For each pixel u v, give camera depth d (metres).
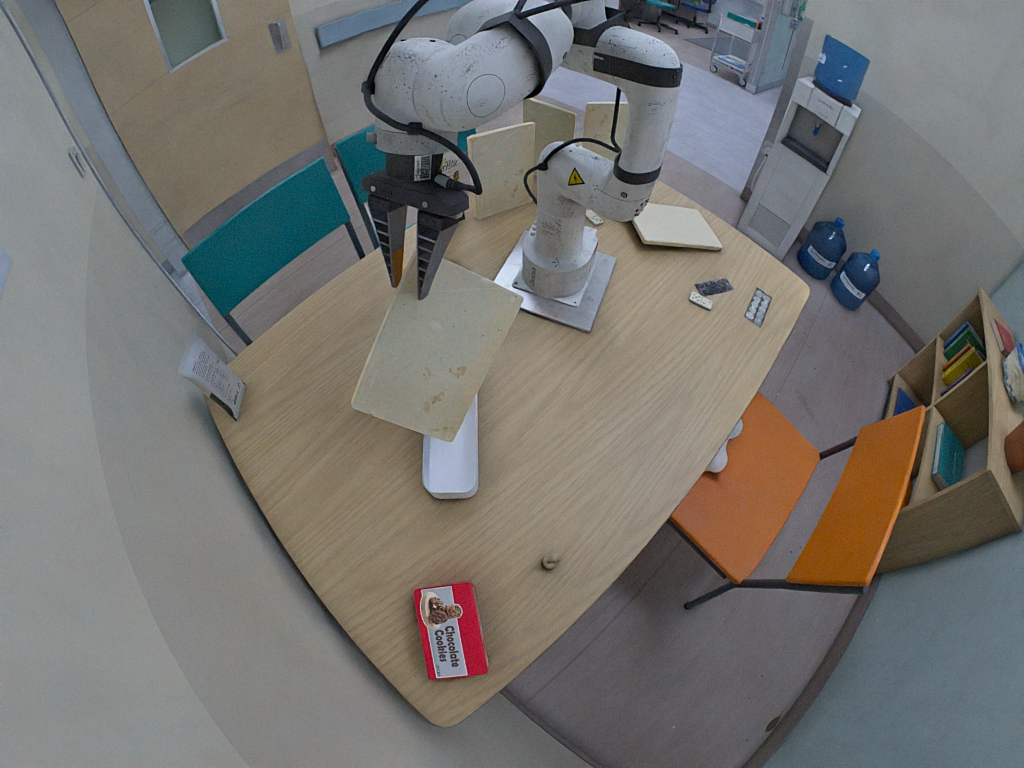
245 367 0.709
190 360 0.517
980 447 0.706
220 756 0.146
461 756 0.439
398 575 0.543
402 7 1.702
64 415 0.232
